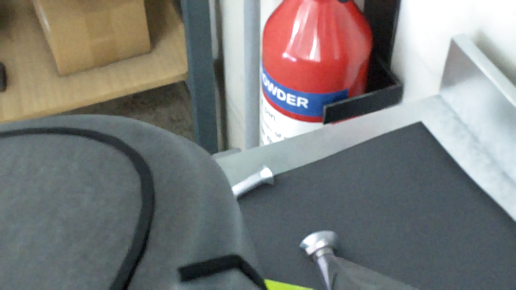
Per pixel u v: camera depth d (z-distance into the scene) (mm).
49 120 60
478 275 488
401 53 712
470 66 556
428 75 674
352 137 579
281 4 693
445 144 574
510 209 530
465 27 597
